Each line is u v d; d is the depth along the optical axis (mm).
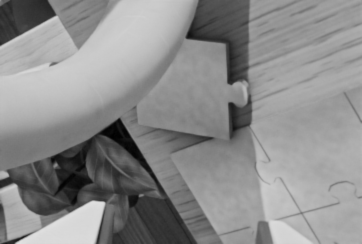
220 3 306
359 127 298
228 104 317
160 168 350
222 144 327
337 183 311
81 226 163
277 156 318
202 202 344
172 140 341
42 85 186
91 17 335
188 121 328
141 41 213
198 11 311
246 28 305
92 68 199
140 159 624
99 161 593
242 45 309
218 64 312
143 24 218
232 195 335
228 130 320
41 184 606
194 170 339
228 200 337
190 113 326
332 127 303
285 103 310
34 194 635
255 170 325
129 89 205
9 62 840
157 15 222
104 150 588
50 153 196
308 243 164
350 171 307
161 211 1366
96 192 612
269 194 327
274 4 296
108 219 170
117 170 590
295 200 322
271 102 313
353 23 286
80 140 201
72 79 193
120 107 203
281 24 298
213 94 318
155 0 225
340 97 296
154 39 216
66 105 188
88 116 194
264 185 326
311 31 294
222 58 310
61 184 618
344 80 296
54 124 186
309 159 312
